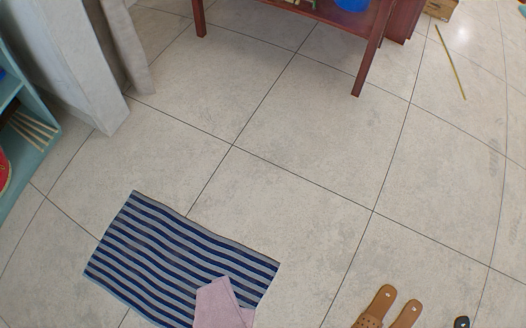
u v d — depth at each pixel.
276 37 1.629
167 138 1.342
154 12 1.739
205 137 1.347
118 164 1.283
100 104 1.183
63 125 1.370
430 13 1.809
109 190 1.230
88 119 1.306
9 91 0.946
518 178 1.291
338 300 1.065
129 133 1.351
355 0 1.166
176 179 1.260
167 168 1.280
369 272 1.110
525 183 1.279
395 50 1.627
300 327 1.022
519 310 0.996
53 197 1.205
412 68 1.571
